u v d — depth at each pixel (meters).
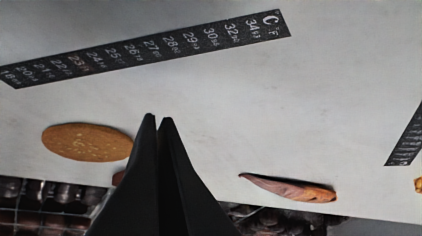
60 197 0.665
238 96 0.254
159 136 0.182
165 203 0.170
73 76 0.230
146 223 0.145
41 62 0.218
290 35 0.207
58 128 0.275
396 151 0.330
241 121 0.281
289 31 0.205
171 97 0.252
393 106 0.271
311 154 0.330
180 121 0.278
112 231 0.138
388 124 0.292
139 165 0.158
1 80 0.230
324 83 0.246
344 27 0.205
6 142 0.294
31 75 0.228
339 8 0.193
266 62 0.226
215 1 0.187
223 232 0.156
